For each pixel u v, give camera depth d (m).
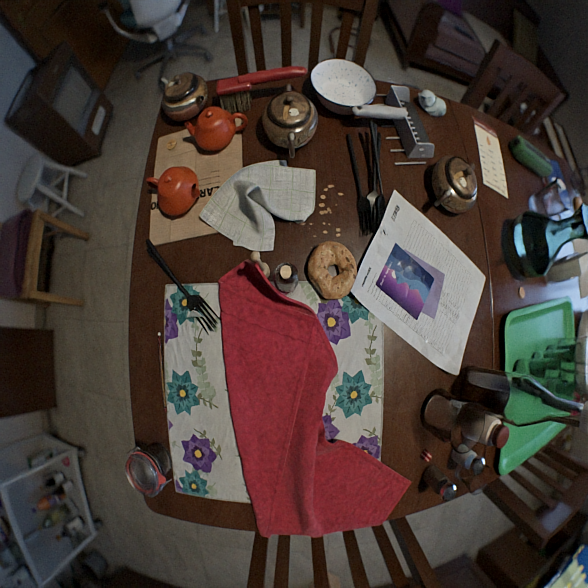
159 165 0.443
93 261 1.209
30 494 0.709
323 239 0.427
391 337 0.409
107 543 0.990
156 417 0.393
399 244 0.424
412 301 0.413
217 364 0.404
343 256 0.399
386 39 1.406
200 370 0.403
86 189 1.266
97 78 1.254
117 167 1.277
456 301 0.414
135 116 1.323
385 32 1.420
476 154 0.453
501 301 0.414
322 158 0.445
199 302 0.408
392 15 1.252
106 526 1.011
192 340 0.408
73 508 0.903
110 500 1.042
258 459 0.376
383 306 0.413
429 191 0.439
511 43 0.992
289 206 0.419
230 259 0.424
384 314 0.412
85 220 1.240
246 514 0.373
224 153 0.443
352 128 0.454
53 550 0.685
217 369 0.403
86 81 0.928
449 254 0.424
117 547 0.992
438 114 0.452
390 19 1.258
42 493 0.818
